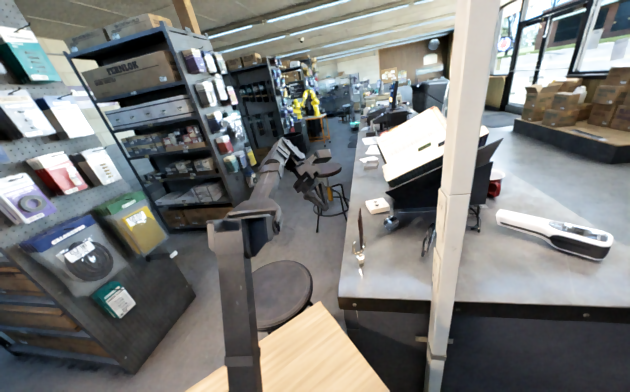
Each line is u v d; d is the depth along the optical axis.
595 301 0.449
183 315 1.815
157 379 1.405
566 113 3.528
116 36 2.018
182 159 2.763
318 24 4.375
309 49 6.691
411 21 5.866
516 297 0.483
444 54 10.072
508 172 0.993
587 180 2.571
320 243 2.356
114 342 1.357
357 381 0.456
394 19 5.294
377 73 10.871
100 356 1.503
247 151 2.793
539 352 0.536
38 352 1.614
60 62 2.976
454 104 0.291
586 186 2.470
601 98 3.290
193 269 2.322
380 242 0.717
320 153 0.620
